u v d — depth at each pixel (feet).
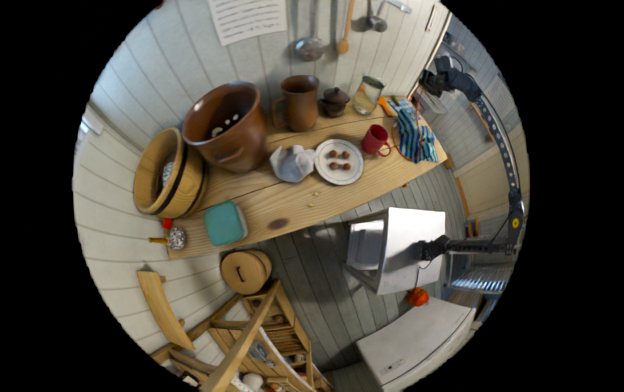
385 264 1.644
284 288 3.426
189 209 1.370
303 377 1.123
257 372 0.776
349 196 1.570
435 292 2.852
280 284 3.362
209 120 1.316
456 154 4.012
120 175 0.760
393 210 1.888
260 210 1.532
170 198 1.009
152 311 0.465
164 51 0.433
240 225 1.288
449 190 4.222
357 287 3.372
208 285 1.928
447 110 3.631
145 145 1.213
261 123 1.162
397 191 4.269
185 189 1.181
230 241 1.237
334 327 2.906
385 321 2.791
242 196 1.580
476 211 3.198
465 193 3.979
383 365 0.907
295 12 0.645
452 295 2.507
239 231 1.276
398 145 1.813
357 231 3.460
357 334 2.713
